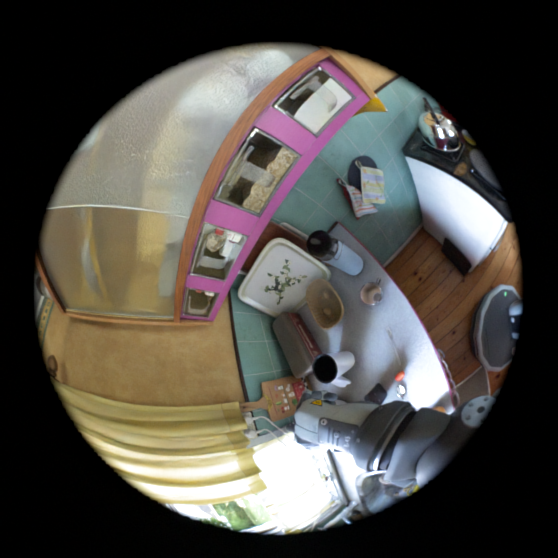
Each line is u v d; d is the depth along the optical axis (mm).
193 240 246
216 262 416
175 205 184
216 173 170
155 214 183
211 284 376
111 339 279
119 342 298
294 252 577
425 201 494
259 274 654
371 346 429
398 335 360
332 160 400
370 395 296
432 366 236
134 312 319
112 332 294
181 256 259
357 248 539
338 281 595
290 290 695
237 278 752
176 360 413
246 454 237
